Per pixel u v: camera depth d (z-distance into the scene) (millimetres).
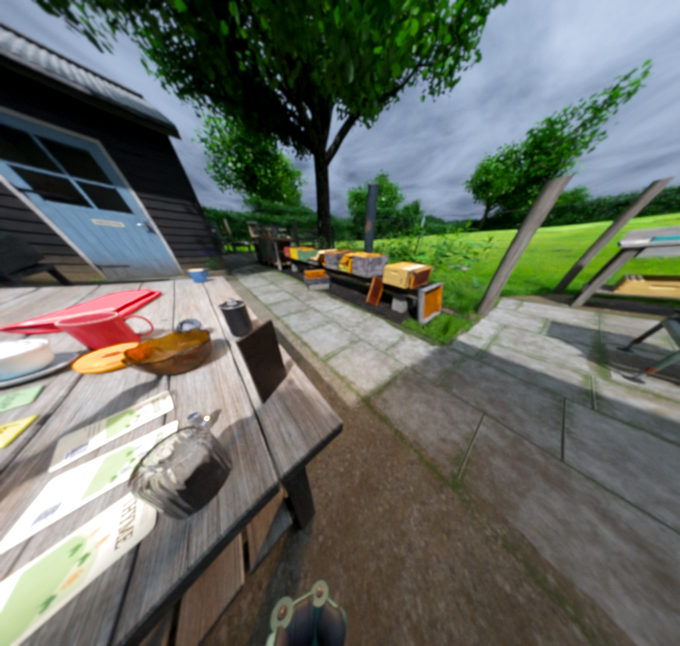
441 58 3619
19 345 454
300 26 2674
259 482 268
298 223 13786
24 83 3030
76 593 218
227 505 251
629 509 889
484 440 1049
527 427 1131
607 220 25727
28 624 212
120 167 3489
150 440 323
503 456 988
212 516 245
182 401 391
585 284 2869
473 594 667
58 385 446
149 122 3340
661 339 2019
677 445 1139
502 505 834
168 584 213
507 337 2013
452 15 3610
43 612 214
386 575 675
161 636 493
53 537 252
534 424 1151
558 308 2710
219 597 513
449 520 781
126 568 226
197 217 4186
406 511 792
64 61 4173
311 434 324
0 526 269
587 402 1319
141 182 3637
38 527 259
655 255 2293
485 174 28145
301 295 3261
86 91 2991
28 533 257
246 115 4915
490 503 833
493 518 798
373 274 2881
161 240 4020
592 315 2497
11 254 2031
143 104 4023
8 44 3142
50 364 497
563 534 796
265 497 262
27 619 213
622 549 796
